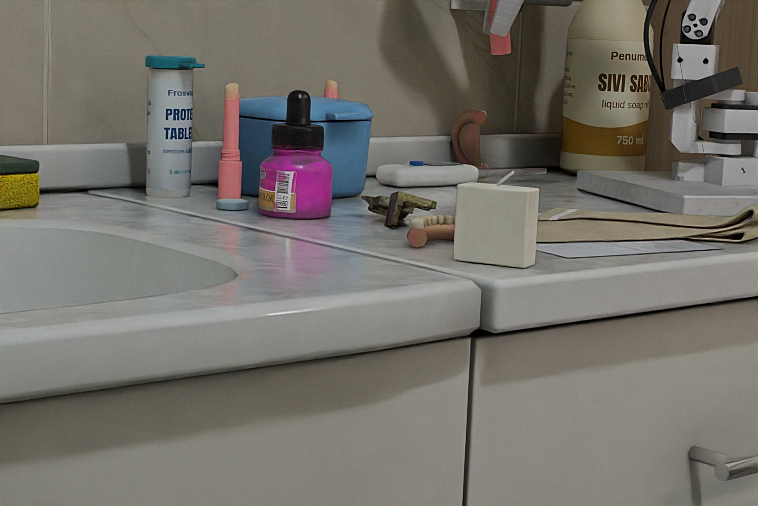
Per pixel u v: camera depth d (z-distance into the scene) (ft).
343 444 2.556
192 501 2.369
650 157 5.162
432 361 2.663
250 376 2.407
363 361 2.558
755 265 3.154
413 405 2.648
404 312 2.534
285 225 3.268
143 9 3.856
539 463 2.885
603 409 2.985
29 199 3.373
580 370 2.923
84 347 2.143
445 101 4.575
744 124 3.971
